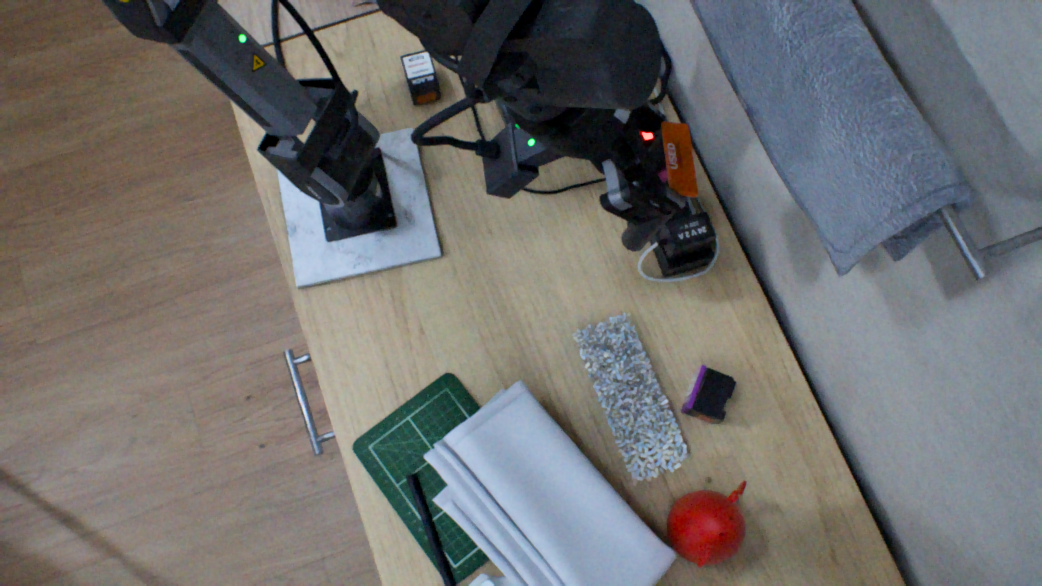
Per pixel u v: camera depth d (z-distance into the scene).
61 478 1.610
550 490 0.838
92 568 1.562
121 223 1.762
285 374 1.670
